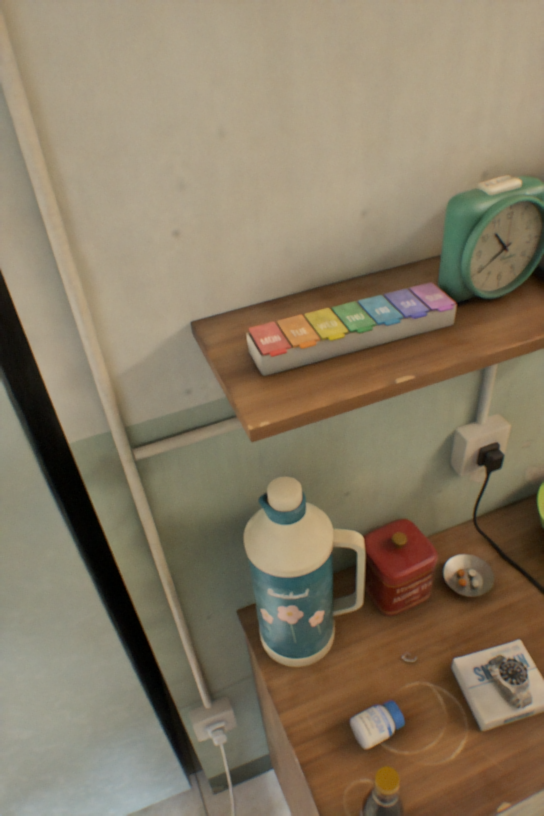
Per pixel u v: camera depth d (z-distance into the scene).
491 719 0.873
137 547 0.893
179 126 0.571
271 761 1.520
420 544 1.009
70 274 0.601
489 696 0.898
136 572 0.925
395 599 1.010
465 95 0.655
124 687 1.140
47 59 0.499
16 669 0.994
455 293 0.664
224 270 0.679
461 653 0.983
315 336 0.608
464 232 0.618
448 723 0.903
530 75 0.668
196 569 0.973
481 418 0.983
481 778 0.842
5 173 0.540
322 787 0.851
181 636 1.047
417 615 1.040
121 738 1.252
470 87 0.651
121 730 1.232
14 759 1.158
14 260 0.589
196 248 0.651
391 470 1.002
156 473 0.821
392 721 0.877
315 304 0.705
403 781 0.848
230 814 1.516
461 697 0.930
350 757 0.879
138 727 1.249
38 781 1.241
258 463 0.880
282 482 0.805
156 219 0.617
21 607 0.910
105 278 0.634
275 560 0.817
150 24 0.511
